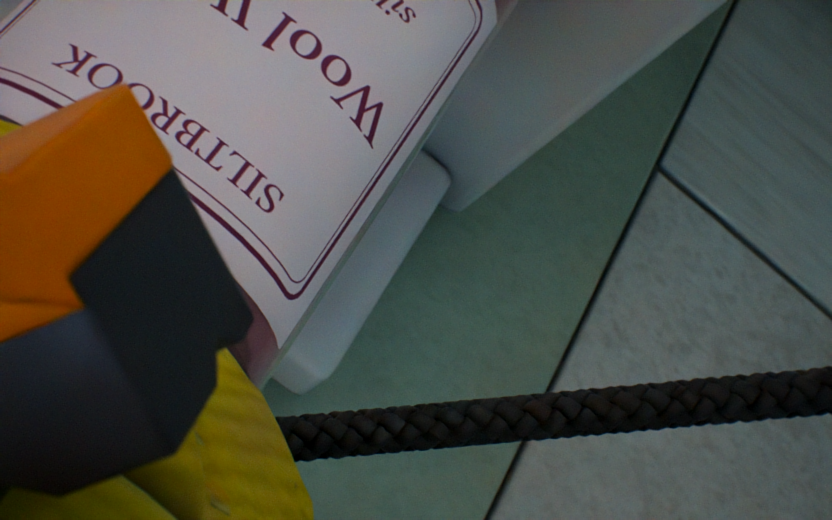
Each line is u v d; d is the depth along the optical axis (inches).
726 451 15.46
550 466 14.06
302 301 7.97
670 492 14.77
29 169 2.07
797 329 16.96
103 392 2.16
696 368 15.76
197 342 2.41
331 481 12.51
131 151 2.43
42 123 2.54
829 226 18.16
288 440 4.34
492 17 9.81
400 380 13.37
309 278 7.99
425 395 13.45
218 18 8.15
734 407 4.25
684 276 16.28
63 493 2.26
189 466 3.25
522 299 14.63
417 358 13.59
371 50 8.65
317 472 12.47
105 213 2.25
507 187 15.19
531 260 14.93
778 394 4.25
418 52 8.96
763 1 19.50
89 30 7.81
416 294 13.91
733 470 15.40
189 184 7.51
